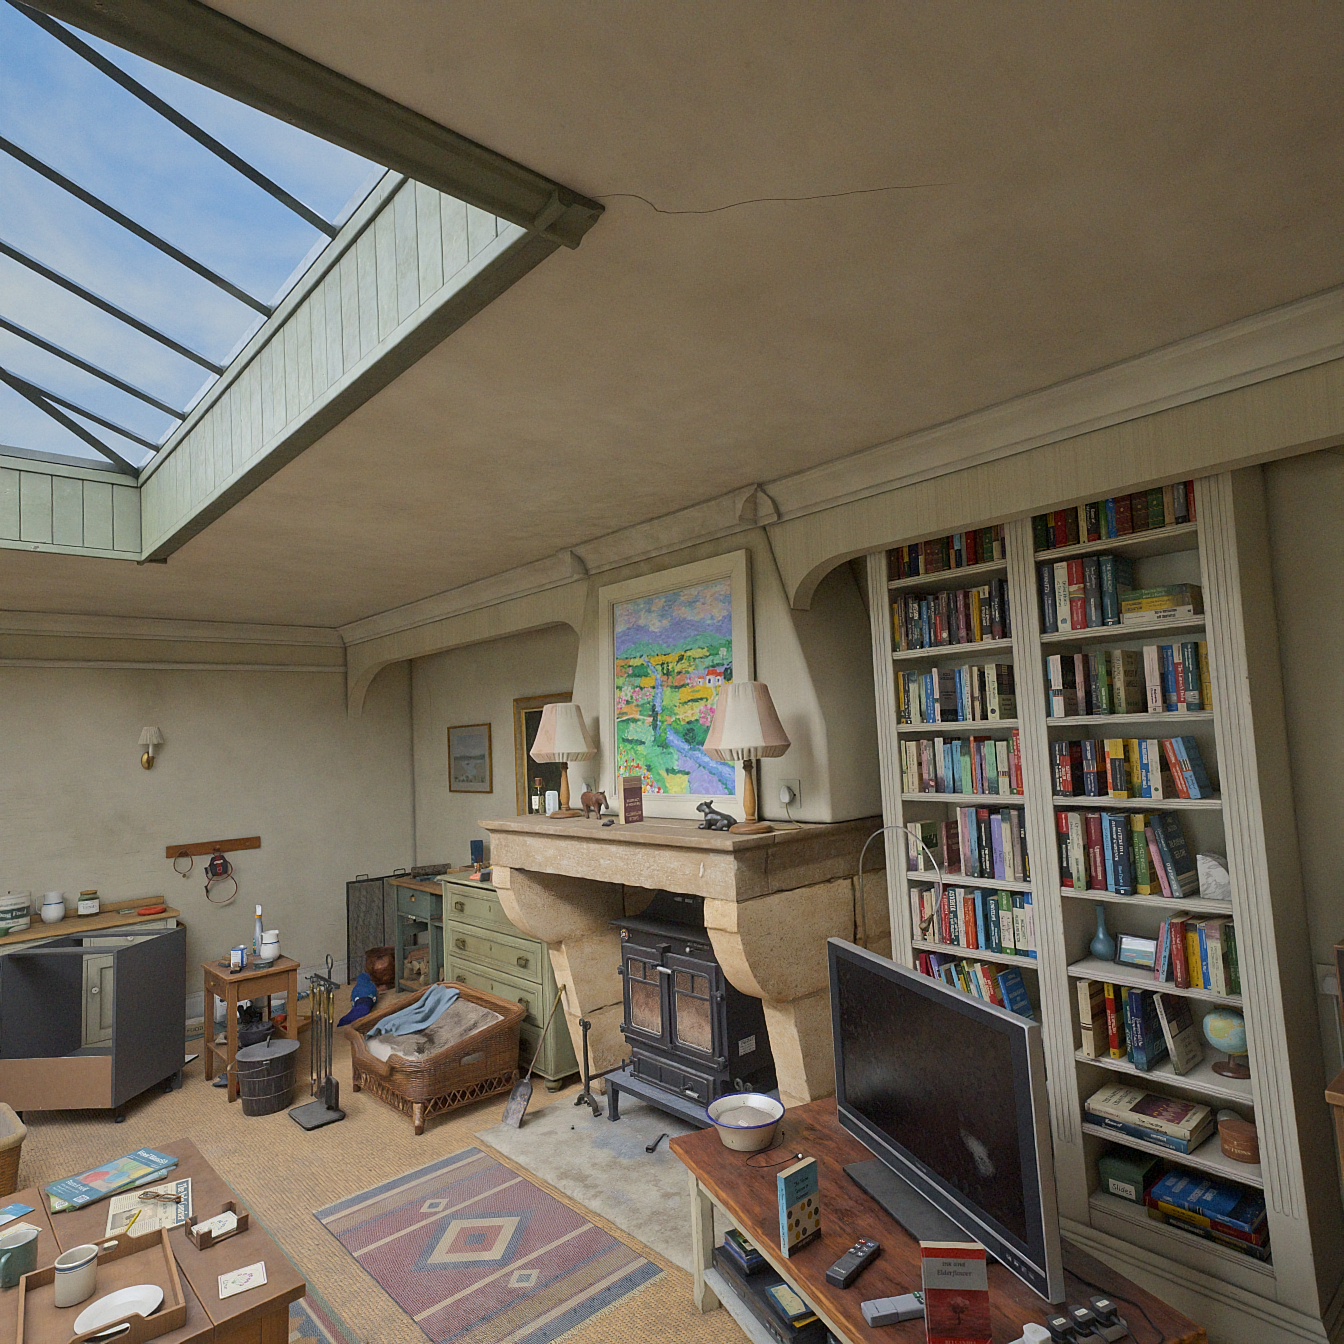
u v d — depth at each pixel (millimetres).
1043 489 2612
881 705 3258
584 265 1739
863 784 3320
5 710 5295
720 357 2184
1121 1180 2687
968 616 3059
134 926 5260
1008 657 3224
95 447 3761
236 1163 3728
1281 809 2485
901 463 2932
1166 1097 2722
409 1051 4108
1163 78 1328
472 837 6260
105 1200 2589
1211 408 2288
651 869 3196
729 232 1650
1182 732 2793
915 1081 2314
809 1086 3096
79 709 5537
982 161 1488
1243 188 1614
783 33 1200
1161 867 2555
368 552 4134
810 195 1552
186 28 1135
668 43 1206
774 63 1250
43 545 3737
